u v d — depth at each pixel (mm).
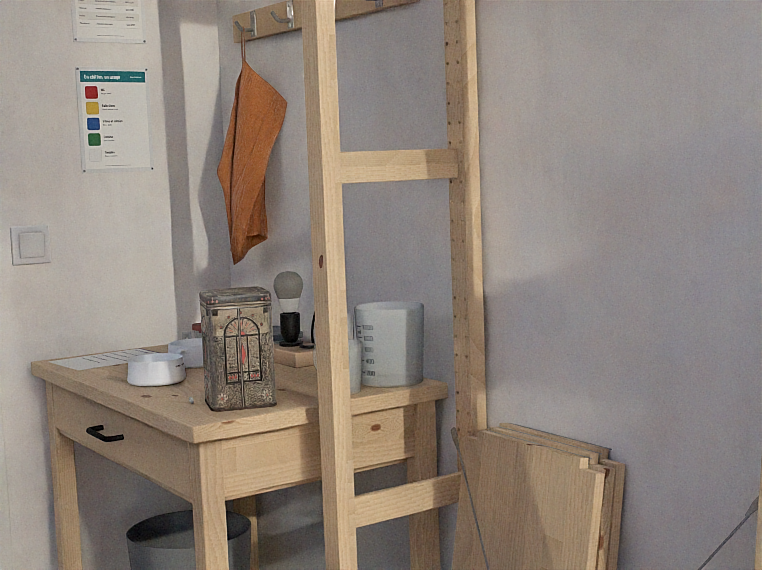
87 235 2484
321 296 1735
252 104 2405
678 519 1594
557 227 1743
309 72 1703
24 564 2457
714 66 1471
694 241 1525
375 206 2151
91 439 2172
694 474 1562
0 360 2398
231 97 2597
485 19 1838
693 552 1576
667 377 1586
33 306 2429
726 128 1464
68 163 2450
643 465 1640
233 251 2432
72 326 2480
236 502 2628
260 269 2557
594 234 1679
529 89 1766
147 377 2046
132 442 1995
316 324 1755
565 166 1716
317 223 1725
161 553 2271
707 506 1548
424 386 1965
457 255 1882
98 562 2550
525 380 1838
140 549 2295
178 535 2513
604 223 1660
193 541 2521
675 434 1584
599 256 1674
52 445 2375
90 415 2164
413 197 2047
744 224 1455
